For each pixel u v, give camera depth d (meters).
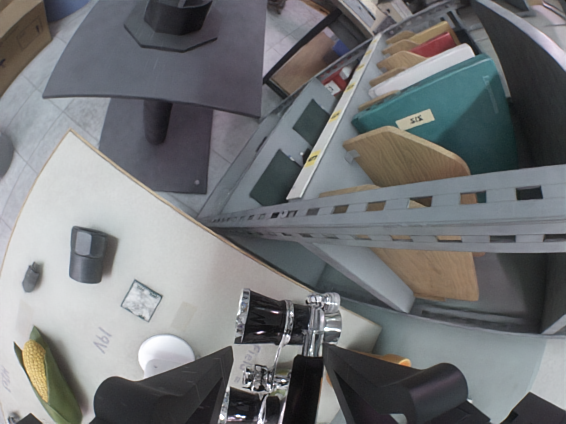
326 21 0.596
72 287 0.169
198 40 0.317
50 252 0.156
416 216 0.125
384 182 0.329
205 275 0.259
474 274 0.231
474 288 0.257
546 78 0.070
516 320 0.210
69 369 0.143
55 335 0.143
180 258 0.244
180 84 0.314
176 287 0.239
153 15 0.234
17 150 0.468
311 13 1.487
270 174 0.645
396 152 0.263
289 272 0.670
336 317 0.110
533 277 0.221
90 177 0.188
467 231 0.097
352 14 0.505
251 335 0.096
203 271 0.258
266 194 0.635
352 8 0.505
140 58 0.270
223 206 0.577
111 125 0.749
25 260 0.133
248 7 0.384
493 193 0.084
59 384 0.108
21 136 0.474
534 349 0.145
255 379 0.096
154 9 0.221
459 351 0.288
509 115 0.166
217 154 1.038
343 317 0.384
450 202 0.108
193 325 0.245
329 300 0.089
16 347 0.084
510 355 0.187
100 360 0.173
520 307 0.221
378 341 0.454
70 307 0.164
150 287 0.222
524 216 0.063
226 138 1.064
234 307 0.276
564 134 0.076
